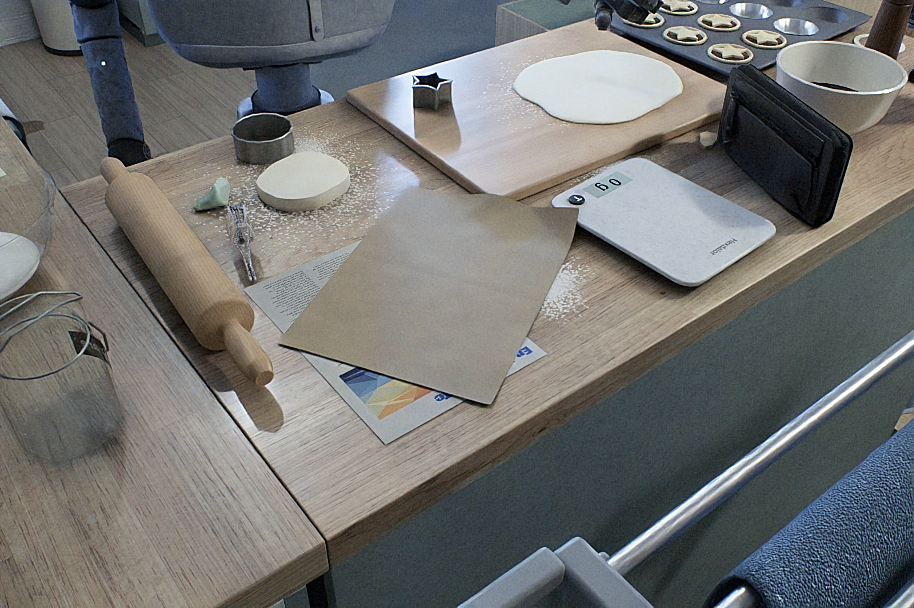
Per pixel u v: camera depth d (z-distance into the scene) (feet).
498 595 1.742
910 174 3.346
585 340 2.588
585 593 1.823
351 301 2.715
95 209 3.118
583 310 2.696
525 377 2.464
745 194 3.226
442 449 2.254
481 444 2.268
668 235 2.914
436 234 3.004
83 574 1.961
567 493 2.767
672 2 4.504
